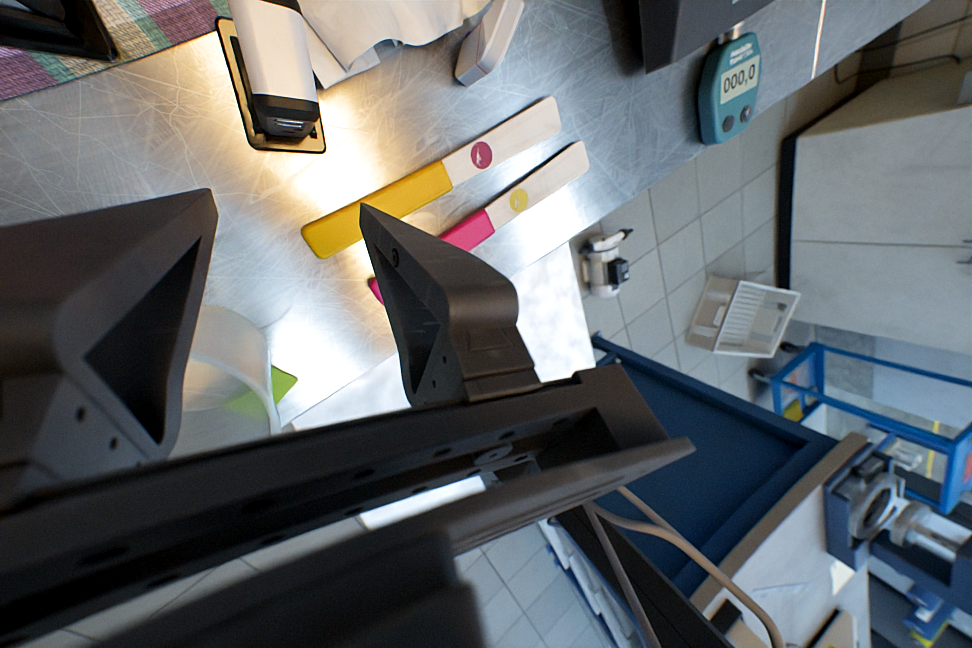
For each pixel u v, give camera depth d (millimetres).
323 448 59
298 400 289
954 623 3494
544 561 2032
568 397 82
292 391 285
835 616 1227
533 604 2083
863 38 479
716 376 2328
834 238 1935
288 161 244
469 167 292
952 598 939
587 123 340
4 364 53
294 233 256
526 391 80
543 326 589
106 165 211
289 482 55
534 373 83
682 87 379
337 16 214
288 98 163
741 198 1931
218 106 223
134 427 74
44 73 195
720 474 1091
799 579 1037
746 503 973
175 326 92
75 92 202
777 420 1112
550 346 609
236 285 250
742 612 843
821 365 2481
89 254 67
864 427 3629
